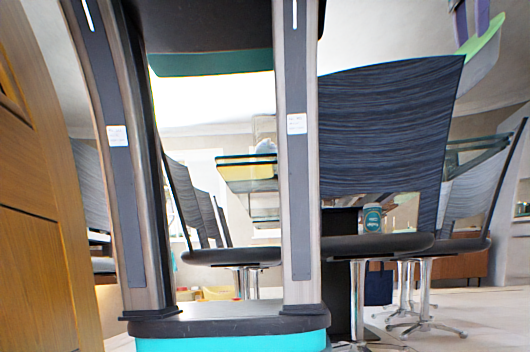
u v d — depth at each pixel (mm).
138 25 755
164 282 821
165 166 1419
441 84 1070
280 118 693
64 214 810
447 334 1928
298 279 750
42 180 742
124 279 776
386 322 2374
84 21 687
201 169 5593
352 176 1139
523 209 5236
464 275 5410
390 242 1200
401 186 1153
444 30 3823
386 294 3454
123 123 711
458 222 5692
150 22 746
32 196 702
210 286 5804
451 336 1869
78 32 692
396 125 1084
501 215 5267
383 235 1200
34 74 799
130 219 747
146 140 750
